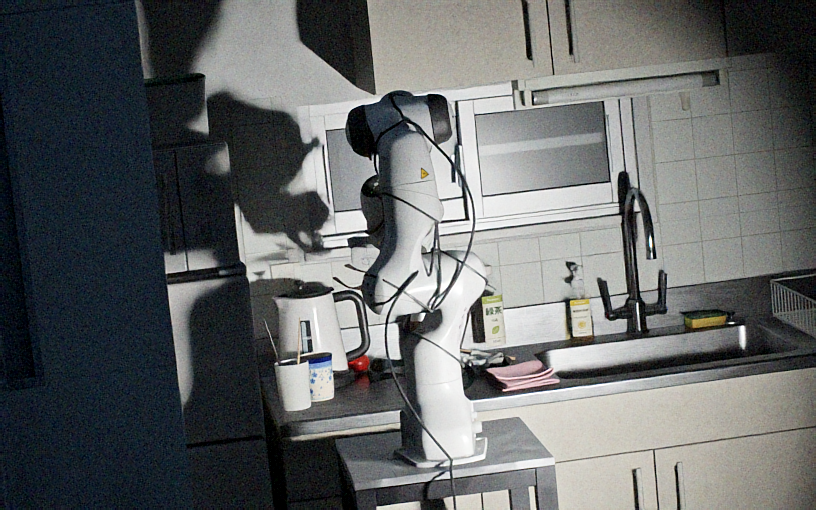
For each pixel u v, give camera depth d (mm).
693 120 5509
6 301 2819
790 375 5050
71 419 2835
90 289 2818
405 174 4332
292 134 5378
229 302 4802
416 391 4372
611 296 5521
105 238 2813
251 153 5365
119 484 2854
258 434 4850
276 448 5088
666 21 5103
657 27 5102
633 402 5005
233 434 4839
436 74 5043
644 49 5104
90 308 2821
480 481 4252
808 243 5590
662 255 5541
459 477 4252
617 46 5094
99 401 2837
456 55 5044
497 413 4964
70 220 2804
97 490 2851
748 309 5575
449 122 4427
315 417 4912
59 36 2774
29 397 2824
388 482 4229
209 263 4821
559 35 5072
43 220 2799
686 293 5547
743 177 5545
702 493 5053
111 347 2831
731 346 5470
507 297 5497
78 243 2809
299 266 5406
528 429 4514
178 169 4787
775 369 5025
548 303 5503
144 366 2840
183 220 4802
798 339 5217
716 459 5048
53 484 2842
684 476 5042
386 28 5015
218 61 5332
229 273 4803
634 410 5008
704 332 5459
